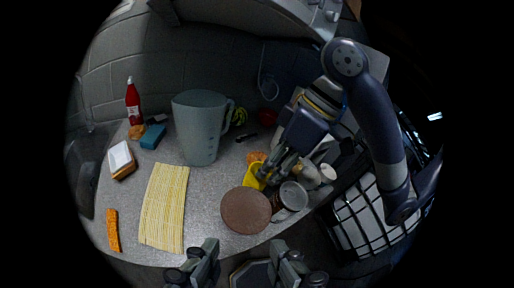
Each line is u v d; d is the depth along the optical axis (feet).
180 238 0.533
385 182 0.312
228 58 1.526
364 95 0.285
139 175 0.756
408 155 6.200
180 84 1.453
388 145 0.268
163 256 0.369
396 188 0.244
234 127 1.848
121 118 1.136
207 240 0.243
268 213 0.681
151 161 0.927
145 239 0.381
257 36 1.423
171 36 0.903
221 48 1.369
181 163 1.062
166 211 0.645
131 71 0.864
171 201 0.724
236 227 0.560
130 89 0.847
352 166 8.058
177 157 1.097
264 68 1.891
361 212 2.161
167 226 0.555
